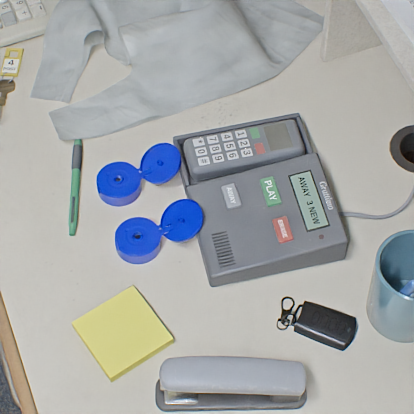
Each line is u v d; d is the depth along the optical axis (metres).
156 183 1.131
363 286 1.080
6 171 1.168
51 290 1.082
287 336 1.049
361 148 1.179
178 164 1.127
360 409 1.004
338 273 1.089
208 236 1.084
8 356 1.040
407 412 1.002
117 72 1.247
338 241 1.062
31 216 1.133
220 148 1.134
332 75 1.240
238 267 1.060
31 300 1.075
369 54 1.258
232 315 1.063
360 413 1.002
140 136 1.193
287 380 0.973
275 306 1.068
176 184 1.155
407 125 1.197
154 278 1.088
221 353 1.039
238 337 1.049
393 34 1.052
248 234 1.079
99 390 1.019
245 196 1.105
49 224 1.127
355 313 1.062
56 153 1.181
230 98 1.222
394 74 1.240
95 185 1.155
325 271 1.090
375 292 1.001
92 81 1.240
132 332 1.040
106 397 1.014
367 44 1.254
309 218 1.079
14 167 1.171
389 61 1.251
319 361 1.033
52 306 1.071
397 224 1.122
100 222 1.128
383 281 0.970
